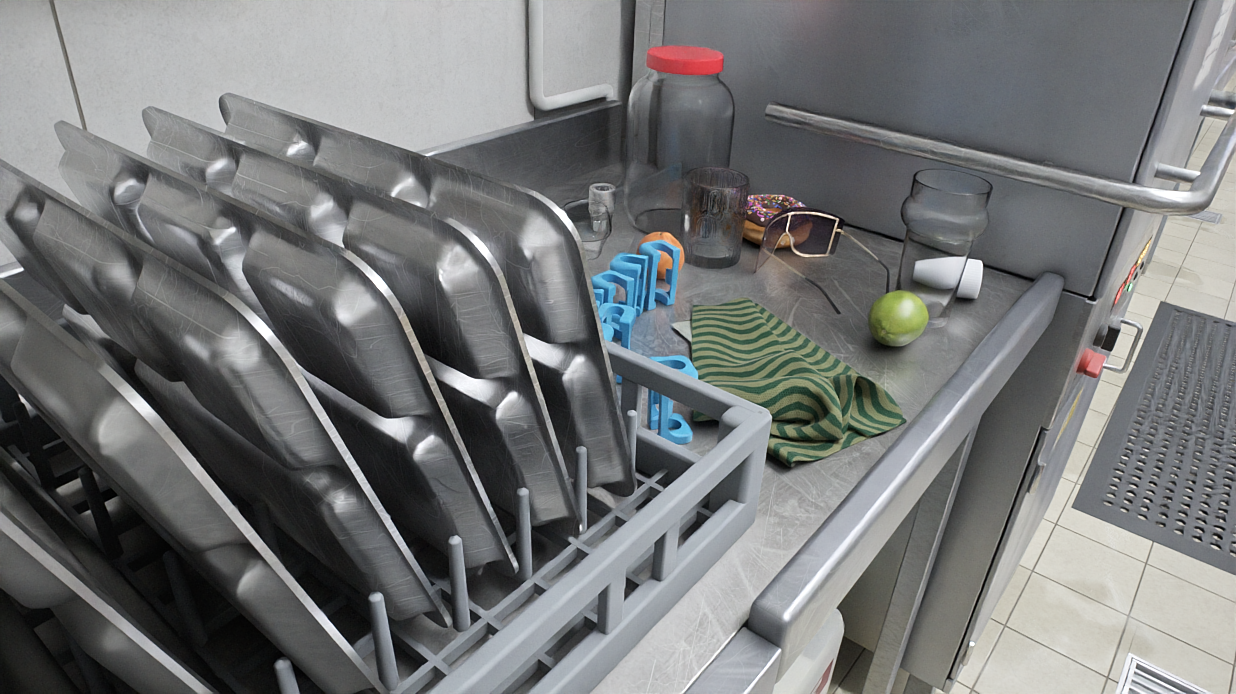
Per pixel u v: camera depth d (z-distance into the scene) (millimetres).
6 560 281
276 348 322
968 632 1278
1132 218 927
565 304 472
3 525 259
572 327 485
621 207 1180
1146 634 1646
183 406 471
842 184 1136
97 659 329
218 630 512
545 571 547
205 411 460
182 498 309
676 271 899
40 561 273
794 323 896
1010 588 1748
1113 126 900
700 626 532
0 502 357
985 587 1228
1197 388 2471
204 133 522
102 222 380
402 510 525
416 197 505
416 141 1053
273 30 856
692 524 615
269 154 476
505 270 465
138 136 787
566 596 421
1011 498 1145
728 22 1155
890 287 984
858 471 677
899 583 1234
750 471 573
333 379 430
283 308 405
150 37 764
